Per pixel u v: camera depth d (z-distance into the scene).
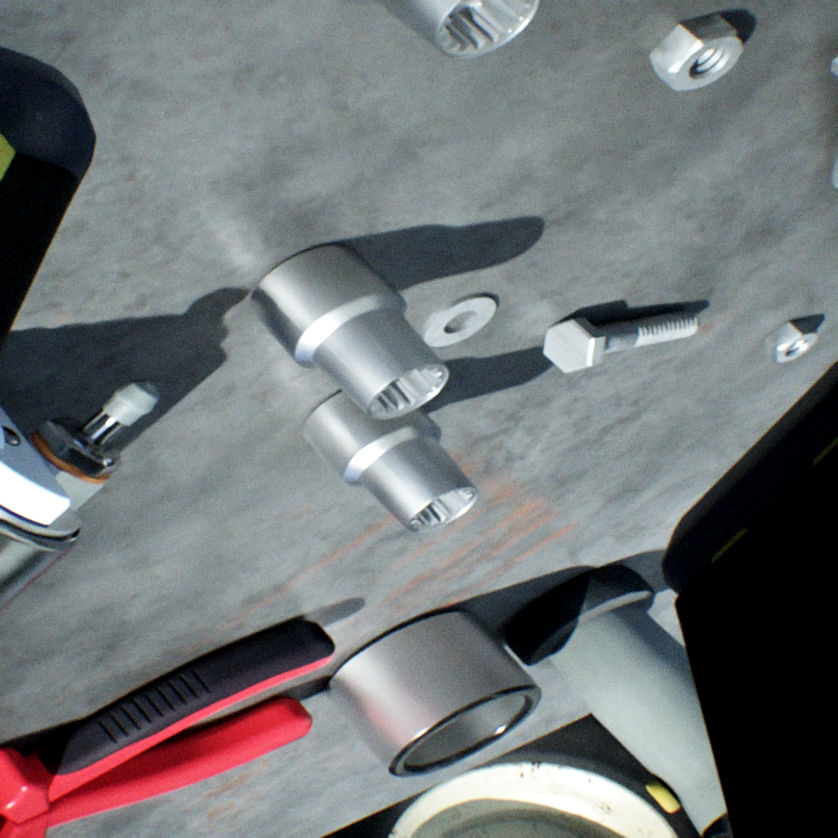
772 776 0.091
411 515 0.555
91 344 0.486
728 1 0.501
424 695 0.733
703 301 0.645
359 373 0.484
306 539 0.645
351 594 0.703
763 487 0.099
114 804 0.705
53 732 0.674
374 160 0.481
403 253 0.525
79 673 0.644
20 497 0.441
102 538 0.574
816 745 0.089
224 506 0.596
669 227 0.589
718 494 0.103
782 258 0.648
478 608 0.780
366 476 0.564
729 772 0.094
